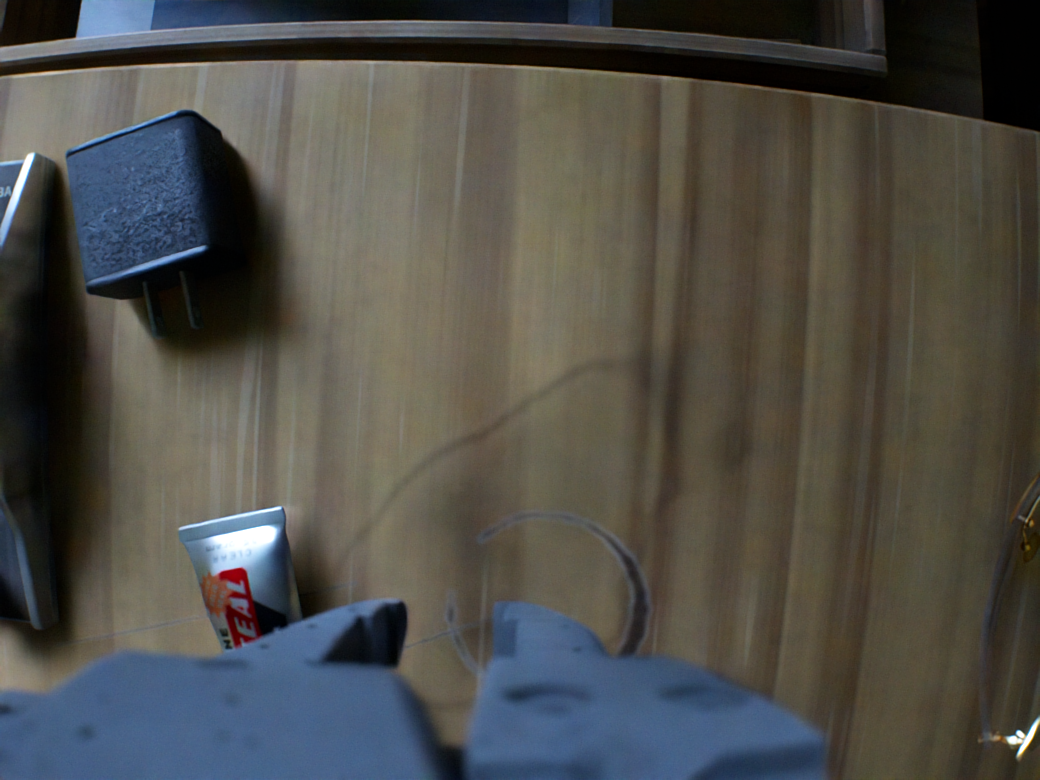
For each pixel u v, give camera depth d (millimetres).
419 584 207
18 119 204
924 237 201
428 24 287
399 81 202
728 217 202
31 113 204
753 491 204
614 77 201
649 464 205
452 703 208
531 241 203
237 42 289
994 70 499
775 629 206
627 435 204
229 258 189
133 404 206
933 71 357
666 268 203
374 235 204
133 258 179
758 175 201
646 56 293
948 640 205
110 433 207
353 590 207
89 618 209
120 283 183
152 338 206
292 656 80
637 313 203
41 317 202
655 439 204
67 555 209
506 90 202
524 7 347
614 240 203
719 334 203
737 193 202
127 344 206
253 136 203
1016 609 204
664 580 206
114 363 206
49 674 210
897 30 356
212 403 206
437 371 205
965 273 201
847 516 204
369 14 348
